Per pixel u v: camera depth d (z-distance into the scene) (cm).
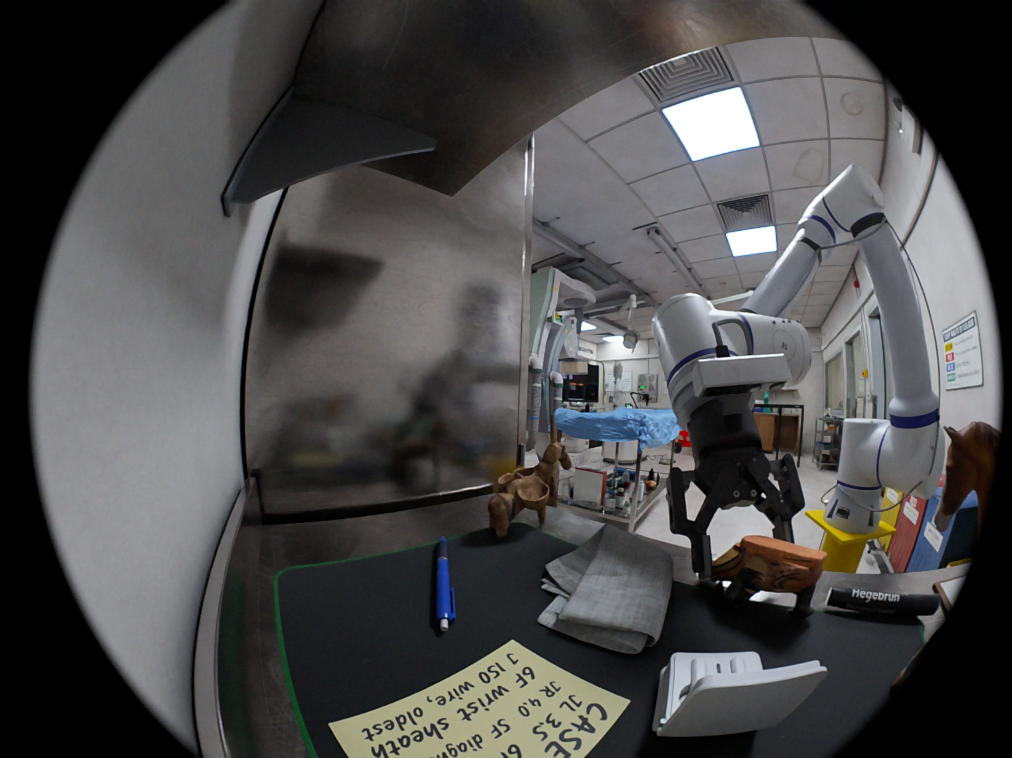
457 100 14.9
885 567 47.1
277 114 9.4
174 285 6.7
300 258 28.3
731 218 202.7
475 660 12.5
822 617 8.6
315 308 30.3
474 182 45.6
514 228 52.5
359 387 34.7
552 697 9.6
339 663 9.9
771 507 19.5
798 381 28.4
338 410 32.9
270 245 25.2
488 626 15.8
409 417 39.6
